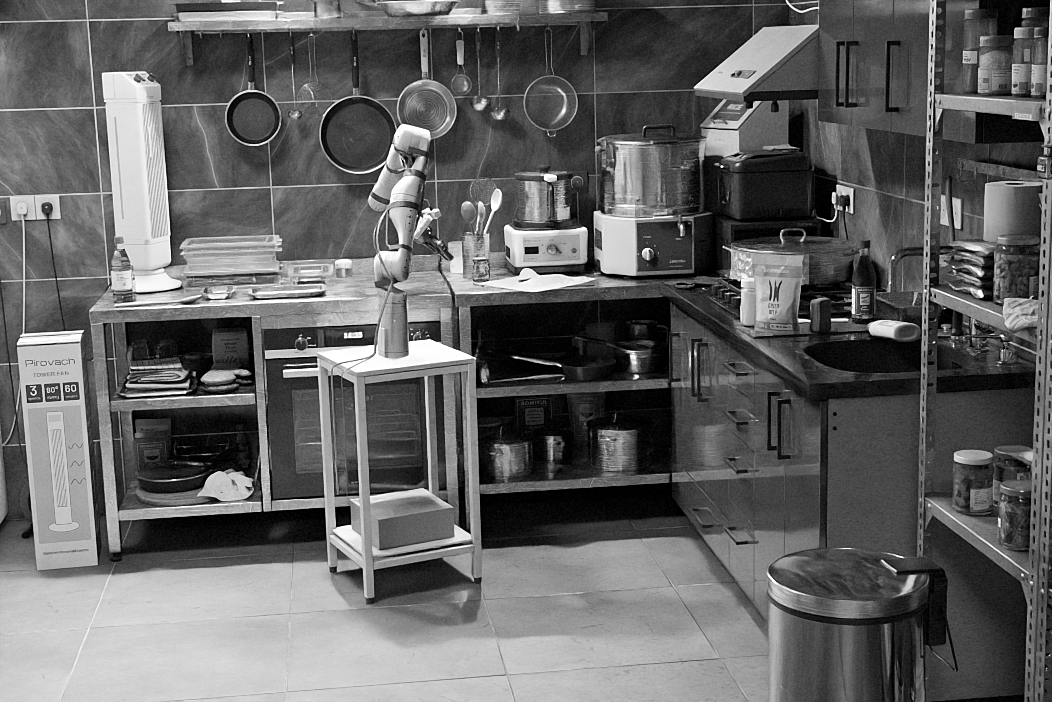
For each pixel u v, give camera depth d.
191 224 5.750
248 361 5.629
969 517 3.395
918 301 4.641
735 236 5.710
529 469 5.581
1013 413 3.870
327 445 5.095
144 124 5.452
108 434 5.265
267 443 5.342
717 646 4.470
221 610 4.861
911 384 3.804
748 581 4.564
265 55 5.673
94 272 5.736
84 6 5.560
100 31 5.583
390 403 5.838
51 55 5.576
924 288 3.485
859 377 3.825
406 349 4.950
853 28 4.223
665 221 5.501
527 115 5.716
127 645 4.596
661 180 5.483
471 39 5.758
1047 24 3.443
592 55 5.827
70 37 5.573
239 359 5.615
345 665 4.403
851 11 4.227
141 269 5.536
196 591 5.037
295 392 5.783
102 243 5.721
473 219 5.592
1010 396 3.860
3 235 5.670
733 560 4.727
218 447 5.917
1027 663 3.058
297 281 5.650
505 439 5.535
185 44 5.576
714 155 5.772
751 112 5.634
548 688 4.209
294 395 5.408
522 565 5.202
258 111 5.640
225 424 5.904
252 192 5.757
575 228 5.661
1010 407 3.866
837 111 4.381
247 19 5.401
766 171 5.404
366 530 4.830
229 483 5.452
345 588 5.027
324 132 5.667
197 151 5.704
